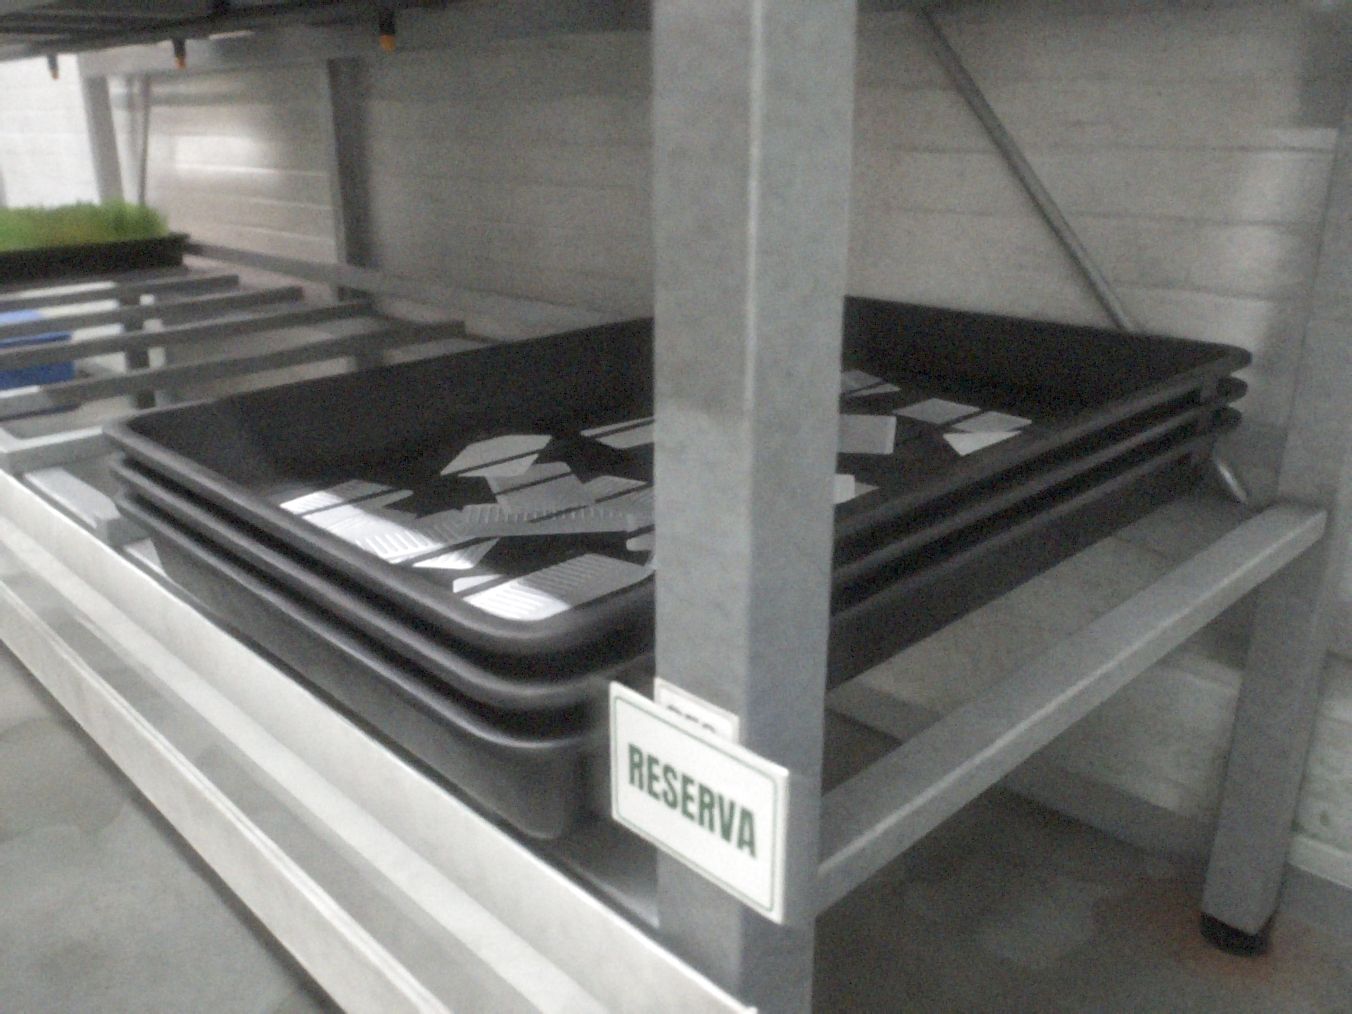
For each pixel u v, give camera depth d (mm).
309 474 687
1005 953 845
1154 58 819
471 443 741
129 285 1767
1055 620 982
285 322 1498
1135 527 827
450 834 466
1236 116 788
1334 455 717
